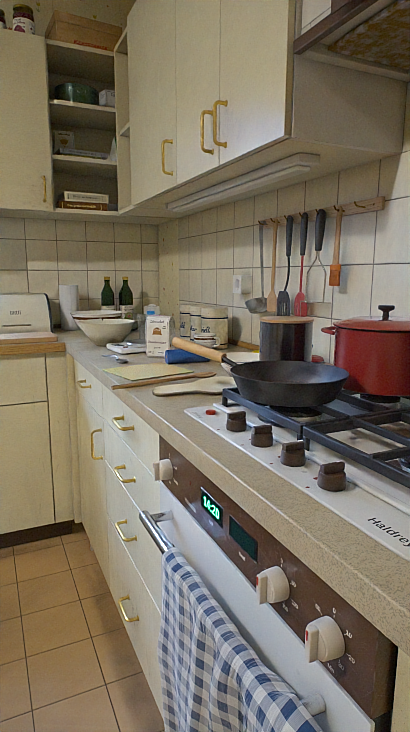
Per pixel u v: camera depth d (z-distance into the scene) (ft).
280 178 4.005
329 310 4.507
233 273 6.166
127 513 4.379
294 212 4.889
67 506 6.912
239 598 2.240
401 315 3.734
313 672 1.732
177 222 7.835
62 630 5.243
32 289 7.968
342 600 1.551
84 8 7.611
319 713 1.669
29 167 6.689
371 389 2.958
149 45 5.350
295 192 4.848
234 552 2.251
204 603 2.147
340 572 1.514
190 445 2.595
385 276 3.852
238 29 3.610
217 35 3.913
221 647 1.930
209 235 6.722
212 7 3.954
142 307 8.813
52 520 6.840
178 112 4.754
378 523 1.701
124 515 4.491
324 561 1.585
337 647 1.540
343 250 4.273
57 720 4.182
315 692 1.730
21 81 6.472
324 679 1.674
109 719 4.193
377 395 3.202
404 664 1.419
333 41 3.028
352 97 3.355
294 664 1.845
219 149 4.044
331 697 1.645
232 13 3.672
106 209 7.385
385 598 1.342
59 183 7.867
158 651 2.689
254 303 5.311
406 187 3.600
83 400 6.028
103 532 5.484
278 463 2.245
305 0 3.037
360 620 1.479
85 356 5.320
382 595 1.352
